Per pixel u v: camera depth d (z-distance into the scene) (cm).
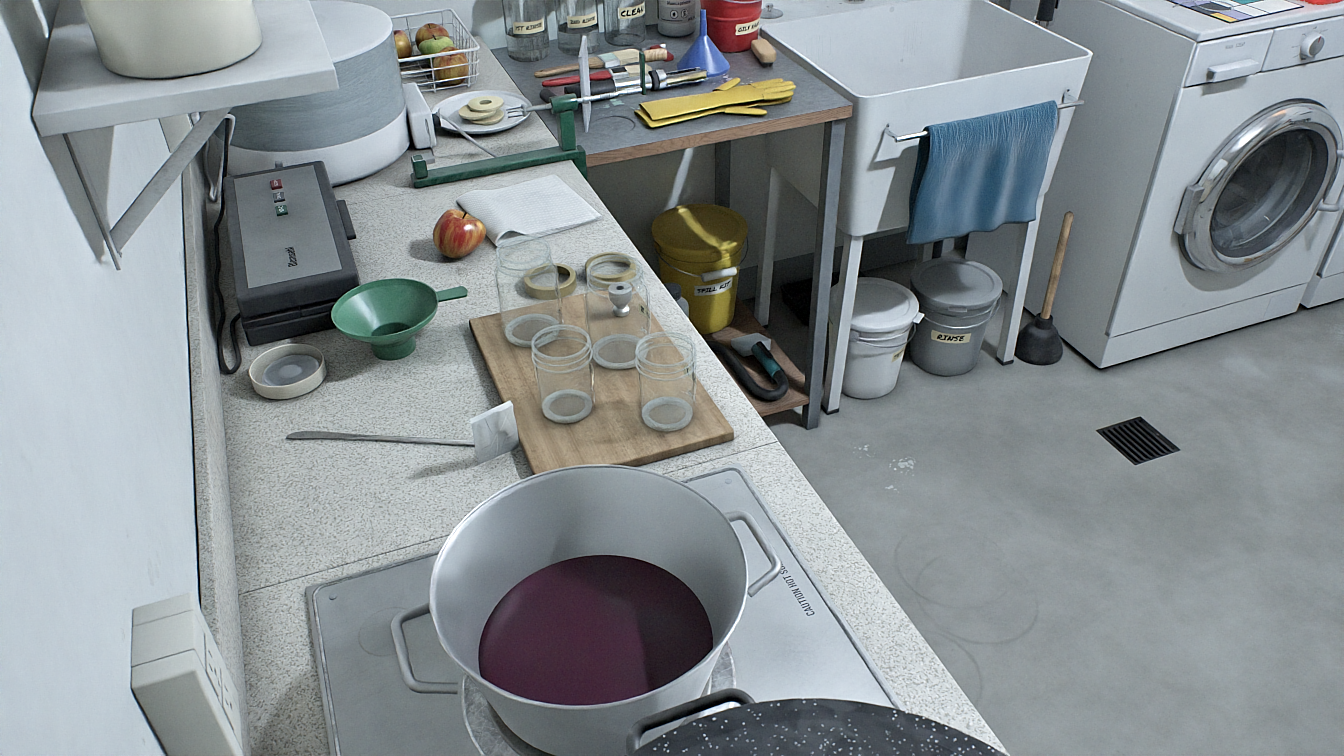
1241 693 196.4
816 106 207.2
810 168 240.7
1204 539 227.8
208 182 177.3
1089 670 201.3
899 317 255.9
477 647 91.2
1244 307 283.2
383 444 121.9
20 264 64.3
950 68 271.3
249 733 91.3
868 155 219.3
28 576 52.1
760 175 284.8
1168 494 239.1
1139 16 234.3
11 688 46.5
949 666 202.7
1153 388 270.2
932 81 271.7
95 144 98.3
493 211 162.8
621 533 98.8
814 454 252.7
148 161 129.9
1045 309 274.8
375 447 121.5
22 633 49.5
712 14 227.1
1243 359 279.3
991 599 215.8
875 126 215.1
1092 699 196.1
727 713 61.0
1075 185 266.7
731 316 278.5
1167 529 230.4
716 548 91.8
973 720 90.8
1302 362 277.7
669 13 237.1
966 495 240.3
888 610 100.6
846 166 223.6
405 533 110.3
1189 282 267.6
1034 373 276.4
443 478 117.0
